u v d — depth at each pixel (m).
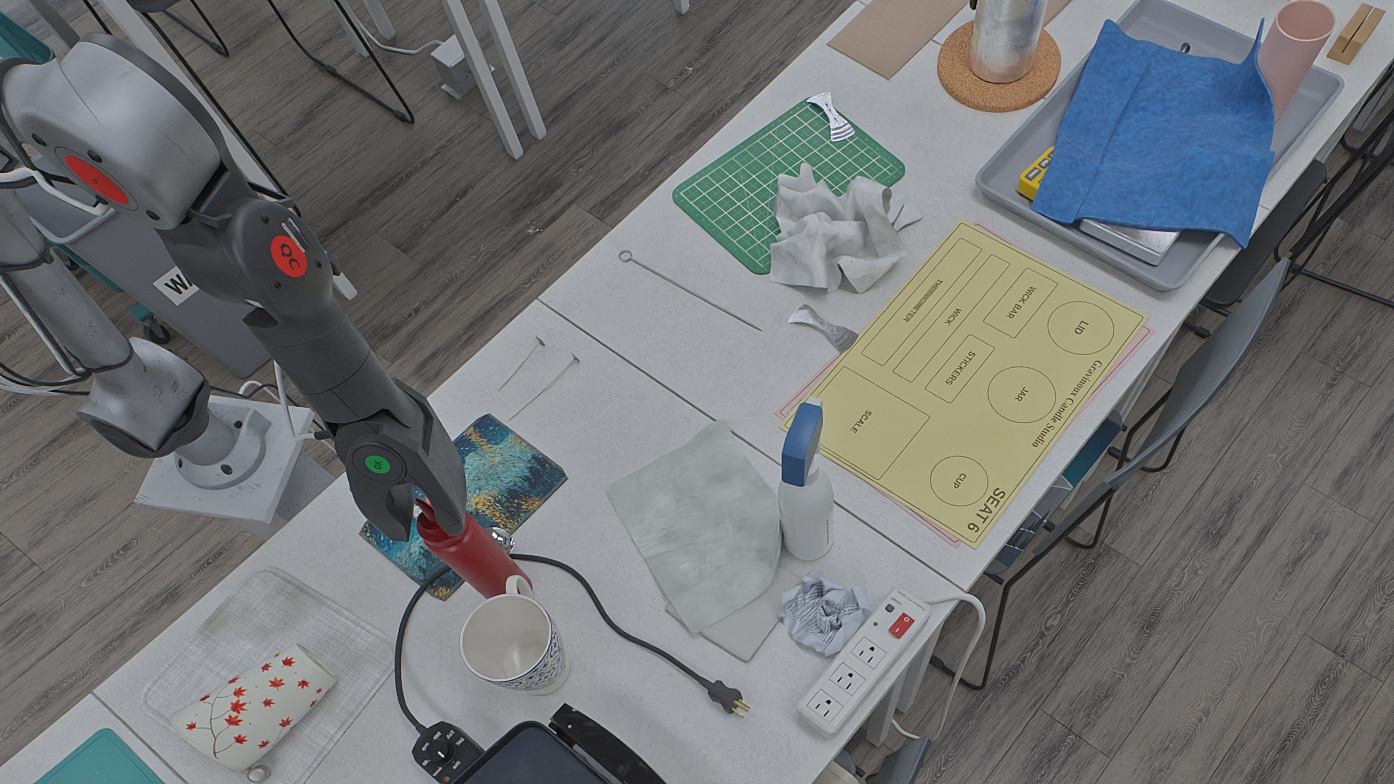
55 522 1.783
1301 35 1.006
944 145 1.070
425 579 0.882
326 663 0.853
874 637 0.807
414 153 2.116
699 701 0.829
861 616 0.814
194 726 0.742
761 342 0.975
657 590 0.872
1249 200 0.982
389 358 1.905
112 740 0.834
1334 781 1.512
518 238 2.014
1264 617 1.623
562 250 1.998
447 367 1.892
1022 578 1.668
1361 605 1.625
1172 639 1.614
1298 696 1.568
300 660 0.789
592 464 0.926
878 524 0.889
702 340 0.979
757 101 1.108
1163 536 1.690
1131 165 1.030
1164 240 0.977
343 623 0.868
